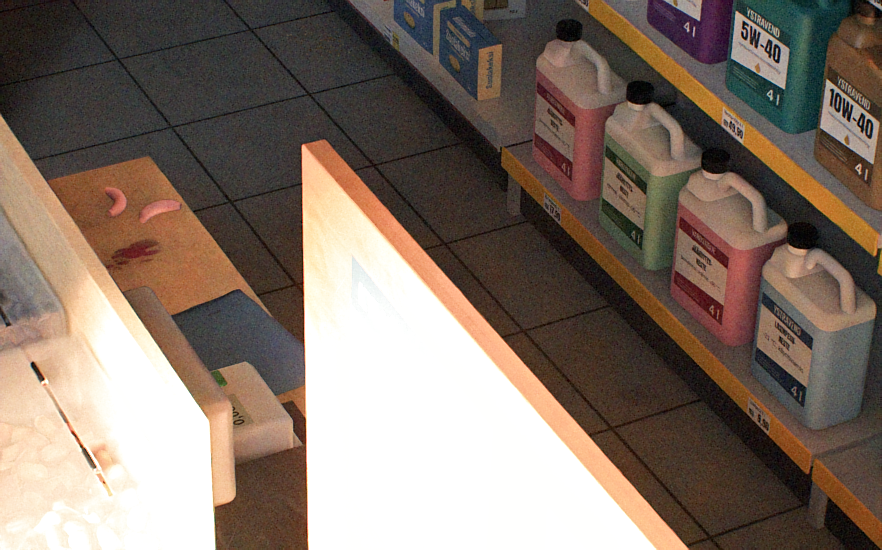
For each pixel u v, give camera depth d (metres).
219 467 1.776
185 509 1.723
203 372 1.779
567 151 4.041
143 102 4.599
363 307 1.455
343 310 1.490
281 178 4.375
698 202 3.682
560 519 1.262
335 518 1.607
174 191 2.660
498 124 4.283
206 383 1.768
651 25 3.805
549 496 1.268
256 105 4.598
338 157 1.473
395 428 1.456
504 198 4.333
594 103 3.953
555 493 1.260
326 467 1.598
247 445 2.135
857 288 3.490
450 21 4.372
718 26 3.664
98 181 2.675
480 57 4.296
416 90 4.614
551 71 4.028
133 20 4.880
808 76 3.473
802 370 3.507
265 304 4.033
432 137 4.510
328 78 4.693
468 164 4.430
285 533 2.012
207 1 4.958
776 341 3.556
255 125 4.534
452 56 4.399
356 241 1.439
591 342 3.959
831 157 3.422
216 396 1.755
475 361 1.315
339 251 1.471
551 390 3.845
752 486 3.649
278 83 4.672
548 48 4.050
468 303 1.343
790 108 3.503
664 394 3.842
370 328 1.452
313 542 1.665
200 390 1.760
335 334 1.515
